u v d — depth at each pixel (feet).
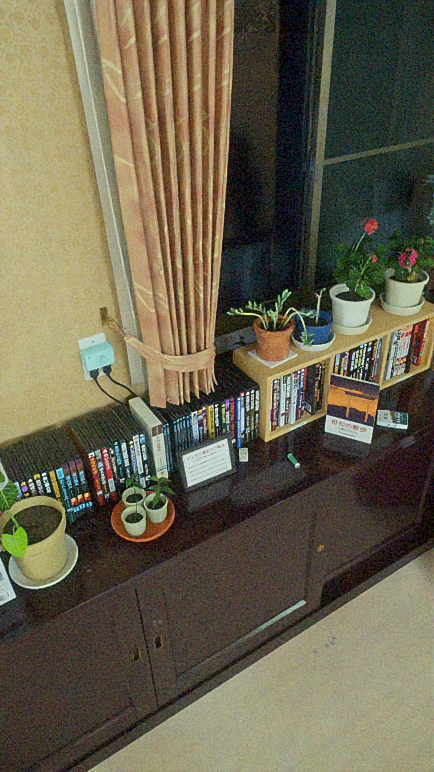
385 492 5.926
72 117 3.593
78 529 4.479
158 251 3.742
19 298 3.993
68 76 3.465
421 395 5.795
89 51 3.287
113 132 3.347
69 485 4.361
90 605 3.979
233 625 5.380
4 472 4.195
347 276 5.268
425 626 6.206
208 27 3.211
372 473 5.567
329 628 6.222
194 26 3.146
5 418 4.410
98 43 3.335
